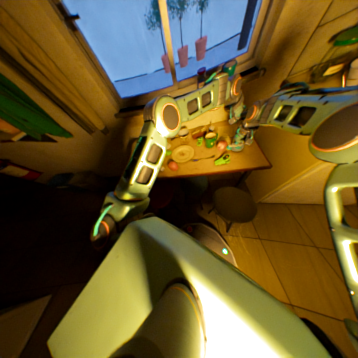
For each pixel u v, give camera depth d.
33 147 1.410
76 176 1.748
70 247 1.479
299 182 0.817
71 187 1.781
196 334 0.123
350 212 1.119
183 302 0.135
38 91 0.826
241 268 1.021
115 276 0.203
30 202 2.055
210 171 0.739
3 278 1.485
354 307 0.183
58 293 1.268
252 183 1.244
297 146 0.740
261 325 0.155
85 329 0.185
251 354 0.146
